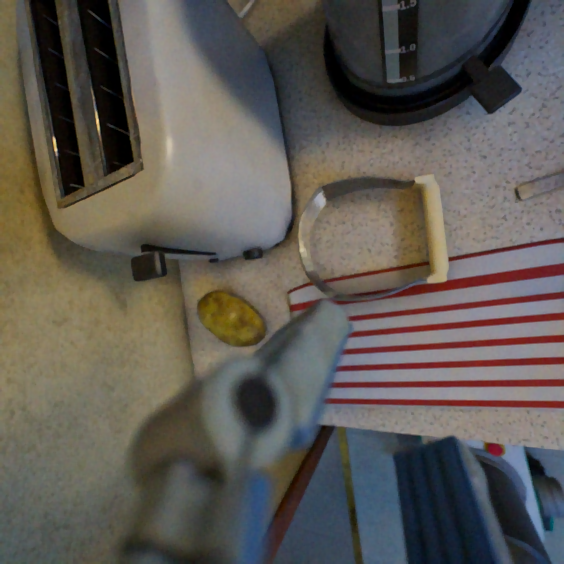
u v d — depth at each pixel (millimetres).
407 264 291
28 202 265
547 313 244
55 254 281
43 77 217
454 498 70
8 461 232
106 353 314
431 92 248
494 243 259
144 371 354
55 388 267
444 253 252
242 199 236
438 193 254
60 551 256
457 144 266
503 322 257
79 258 300
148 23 169
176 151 175
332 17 214
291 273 347
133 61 174
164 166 172
